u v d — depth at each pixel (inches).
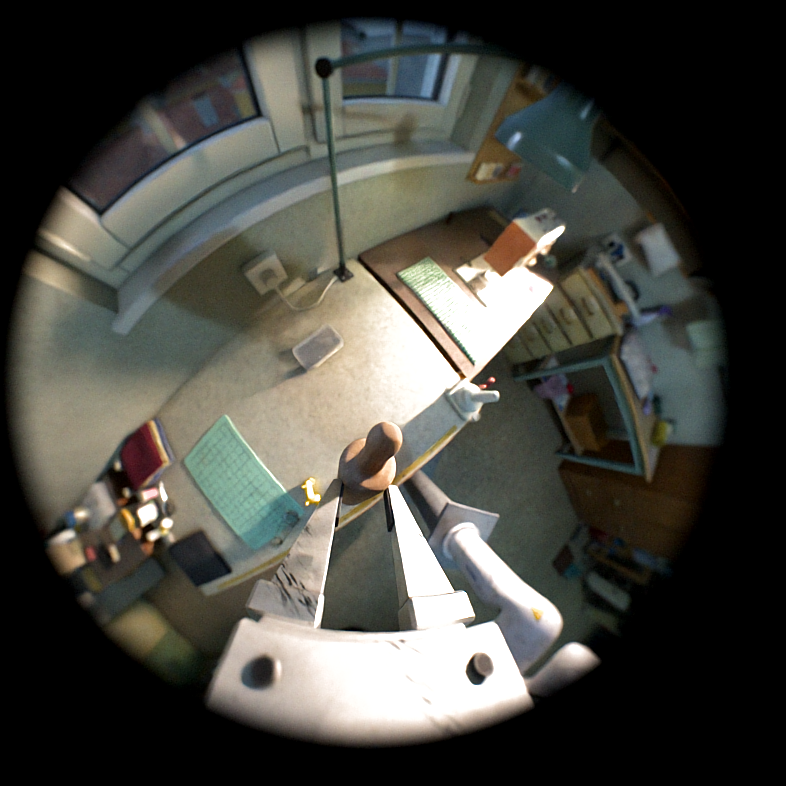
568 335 28.92
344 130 7.45
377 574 39.56
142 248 6.37
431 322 18.92
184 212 6.84
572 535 42.78
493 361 51.18
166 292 8.47
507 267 15.08
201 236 7.52
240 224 8.39
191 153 4.17
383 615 36.69
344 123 6.94
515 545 42.39
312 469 16.00
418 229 21.19
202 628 28.44
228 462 15.34
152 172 3.84
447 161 11.54
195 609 30.33
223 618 31.24
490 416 48.51
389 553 40.94
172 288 8.65
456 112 7.86
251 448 15.86
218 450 15.43
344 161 9.24
